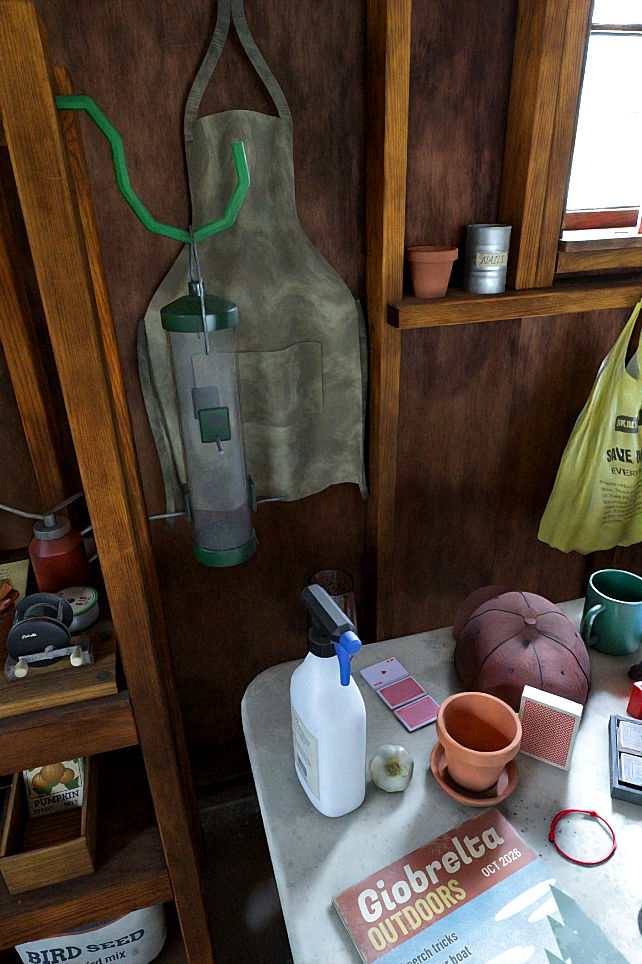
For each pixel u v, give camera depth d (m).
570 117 1.024
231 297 1.046
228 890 1.331
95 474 0.603
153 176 0.977
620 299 1.139
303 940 0.568
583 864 0.622
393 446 1.202
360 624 1.492
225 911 1.294
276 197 1.012
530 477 1.440
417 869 0.615
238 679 1.462
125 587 0.665
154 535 1.244
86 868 0.862
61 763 0.949
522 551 1.532
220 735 1.523
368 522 1.335
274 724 0.791
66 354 0.549
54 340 0.542
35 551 0.889
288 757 0.746
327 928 0.576
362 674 0.860
